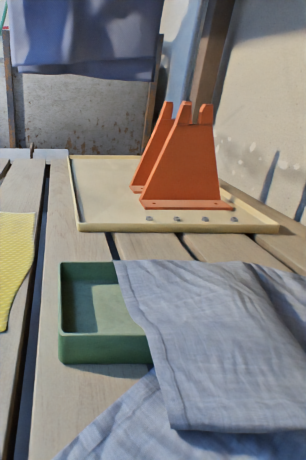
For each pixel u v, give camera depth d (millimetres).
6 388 230
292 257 408
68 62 858
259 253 413
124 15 864
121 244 422
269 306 285
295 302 326
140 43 888
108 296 314
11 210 524
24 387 467
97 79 1221
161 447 199
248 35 748
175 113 1146
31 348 528
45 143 1304
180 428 200
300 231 478
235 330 246
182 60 1102
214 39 790
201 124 511
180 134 515
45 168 849
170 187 549
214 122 873
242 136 748
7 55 1152
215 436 206
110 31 877
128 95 1248
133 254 399
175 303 290
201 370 219
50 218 497
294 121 602
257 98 703
